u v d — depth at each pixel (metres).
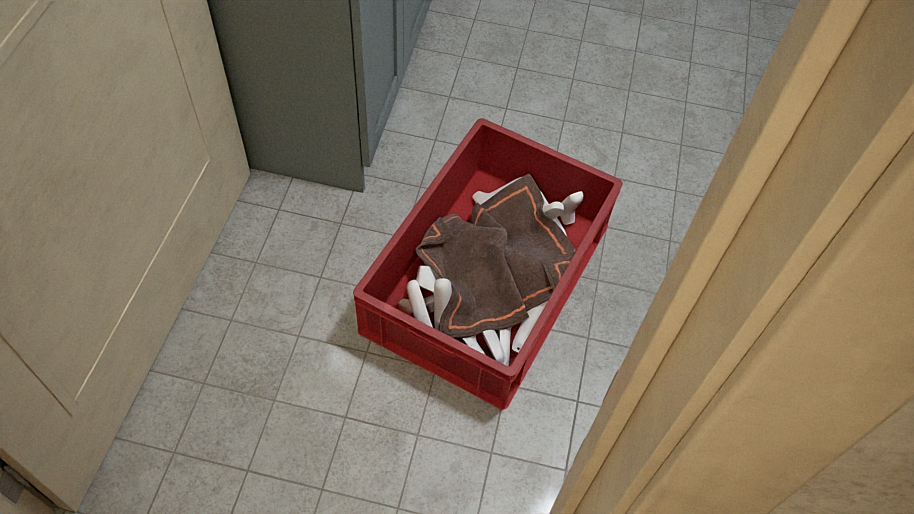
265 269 1.910
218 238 1.949
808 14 0.271
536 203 1.948
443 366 1.778
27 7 1.107
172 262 1.731
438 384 1.779
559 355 1.828
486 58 2.302
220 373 1.769
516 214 1.944
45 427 1.408
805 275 0.276
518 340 1.786
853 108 0.243
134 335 1.645
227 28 1.680
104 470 1.648
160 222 1.634
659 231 2.018
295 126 1.887
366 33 1.646
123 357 1.622
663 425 0.412
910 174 0.213
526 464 1.694
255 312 1.850
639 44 2.359
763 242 0.306
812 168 0.268
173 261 1.734
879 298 0.255
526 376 1.798
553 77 2.275
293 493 1.641
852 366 0.290
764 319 0.302
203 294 1.868
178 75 1.558
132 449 1.673
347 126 1.845
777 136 0.298
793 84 0.278
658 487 0.427
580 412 1.760
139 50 1.404
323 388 1.762
